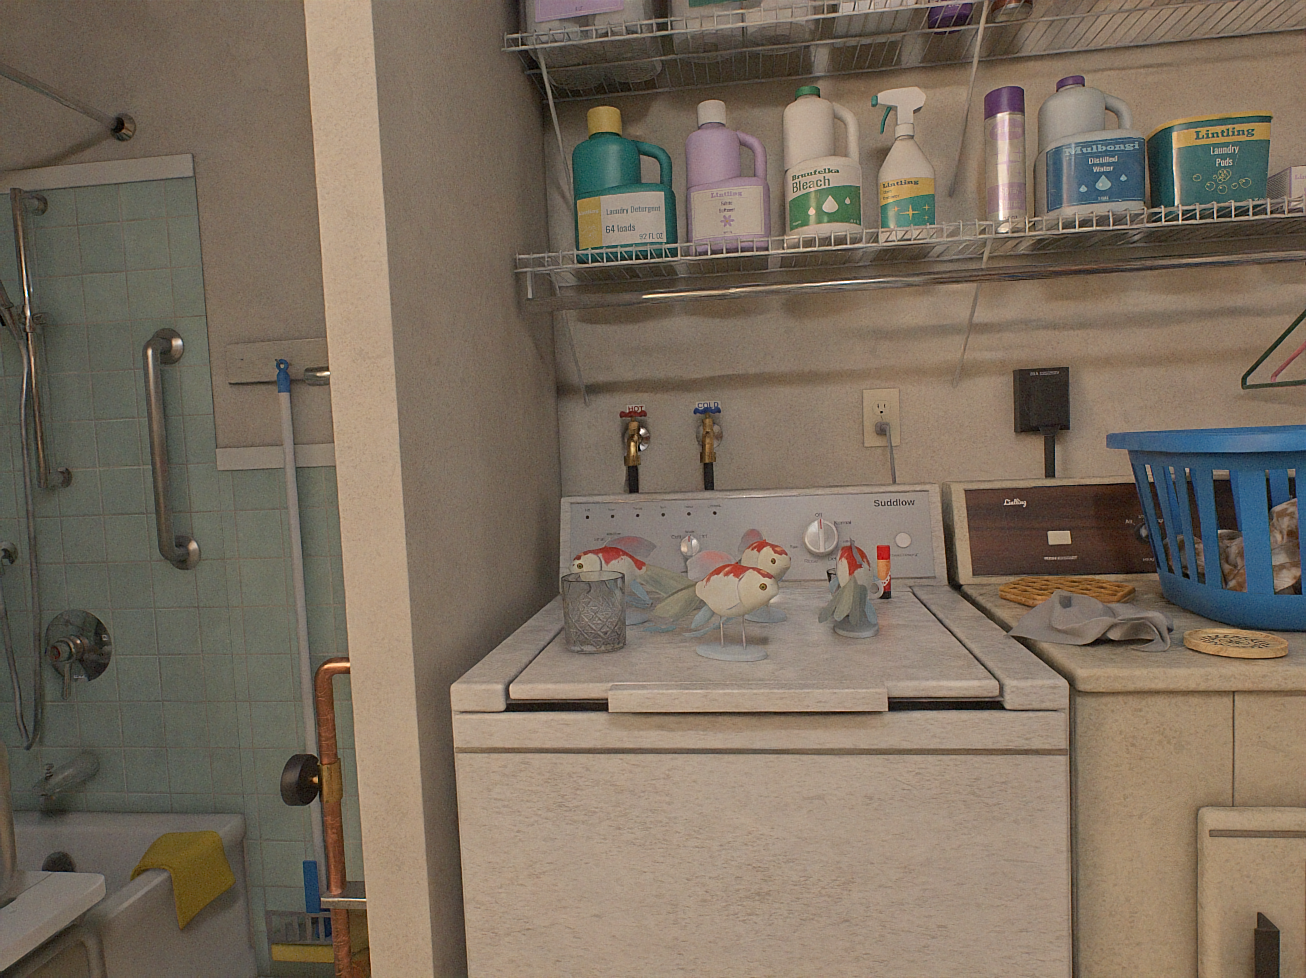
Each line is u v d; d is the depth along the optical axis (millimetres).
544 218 1687
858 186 1435
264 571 1846
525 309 1518
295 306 1800
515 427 1426
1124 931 939
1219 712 910
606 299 1444
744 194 1465
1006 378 1630
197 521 1860
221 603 1867
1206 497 1047
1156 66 1559
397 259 970
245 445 1837
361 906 1056
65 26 1821
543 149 1700
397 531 965
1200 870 905
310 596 1837
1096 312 1602
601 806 952
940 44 1602
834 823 920
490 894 976
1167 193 1383
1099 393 1611
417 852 990
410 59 1030
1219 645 941
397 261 969
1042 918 899
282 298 1803
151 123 1812
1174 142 1362
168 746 1908
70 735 1937
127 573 1890
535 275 1599
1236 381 1579
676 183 1682
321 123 942
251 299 1812
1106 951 943
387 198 948
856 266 1650
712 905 944
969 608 1237
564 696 950
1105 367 1606
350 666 984
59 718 1938
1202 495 1053
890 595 1333
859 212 1439
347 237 947
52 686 1934
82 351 1865
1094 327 1604
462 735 967
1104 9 1421
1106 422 1613
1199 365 1586
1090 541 1411
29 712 1946
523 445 1472
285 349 1791
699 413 1642
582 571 1223
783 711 925
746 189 1464
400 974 1003
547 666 1026
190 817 1892
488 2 1361
